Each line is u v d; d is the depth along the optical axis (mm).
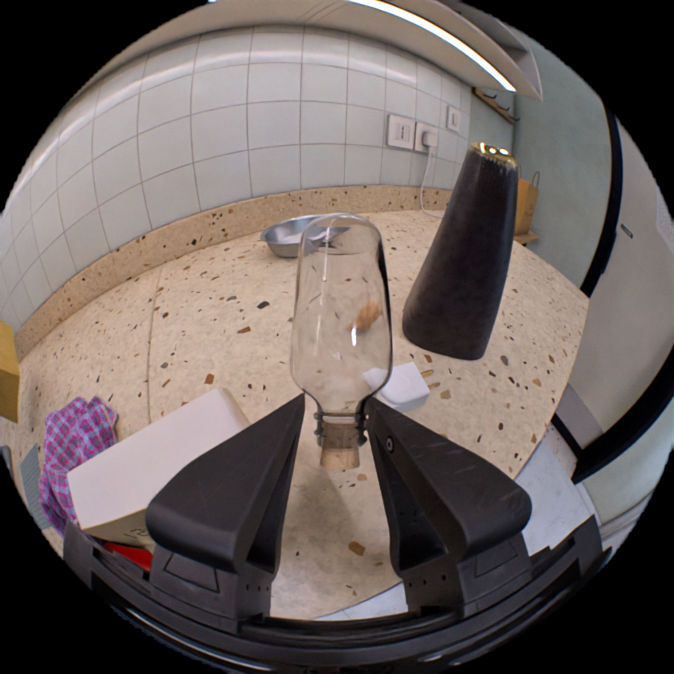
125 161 185
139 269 325
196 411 96
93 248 237
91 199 179
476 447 148
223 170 313
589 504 402
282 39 136
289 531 109
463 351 204
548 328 250
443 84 306
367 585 80
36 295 153
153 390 173
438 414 171
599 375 606
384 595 125
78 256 218
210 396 102
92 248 235
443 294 183
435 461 50
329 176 422
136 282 313
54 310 210
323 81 253
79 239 202
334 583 82
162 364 196
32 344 168
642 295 264
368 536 108
